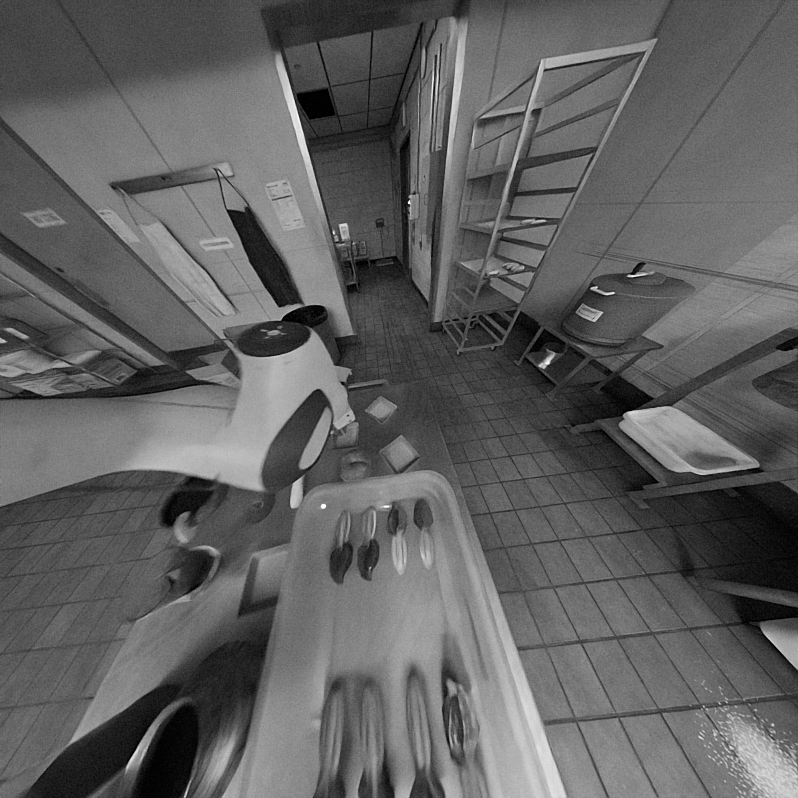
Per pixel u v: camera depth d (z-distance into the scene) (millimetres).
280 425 149
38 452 95
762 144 810
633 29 1030
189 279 1708
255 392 145
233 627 298
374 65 2188
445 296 2125
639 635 719
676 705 620
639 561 851
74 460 108
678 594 775
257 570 339
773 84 773
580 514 992
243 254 1634
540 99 1174
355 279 3751
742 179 863
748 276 882
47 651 876
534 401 1527
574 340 1282
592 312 1152
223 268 1699
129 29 903
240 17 907
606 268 1412
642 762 567
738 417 961
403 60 2187
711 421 1044
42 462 97
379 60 2125
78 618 943
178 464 146
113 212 1360
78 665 835
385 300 3502
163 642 295
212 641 290
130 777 171
